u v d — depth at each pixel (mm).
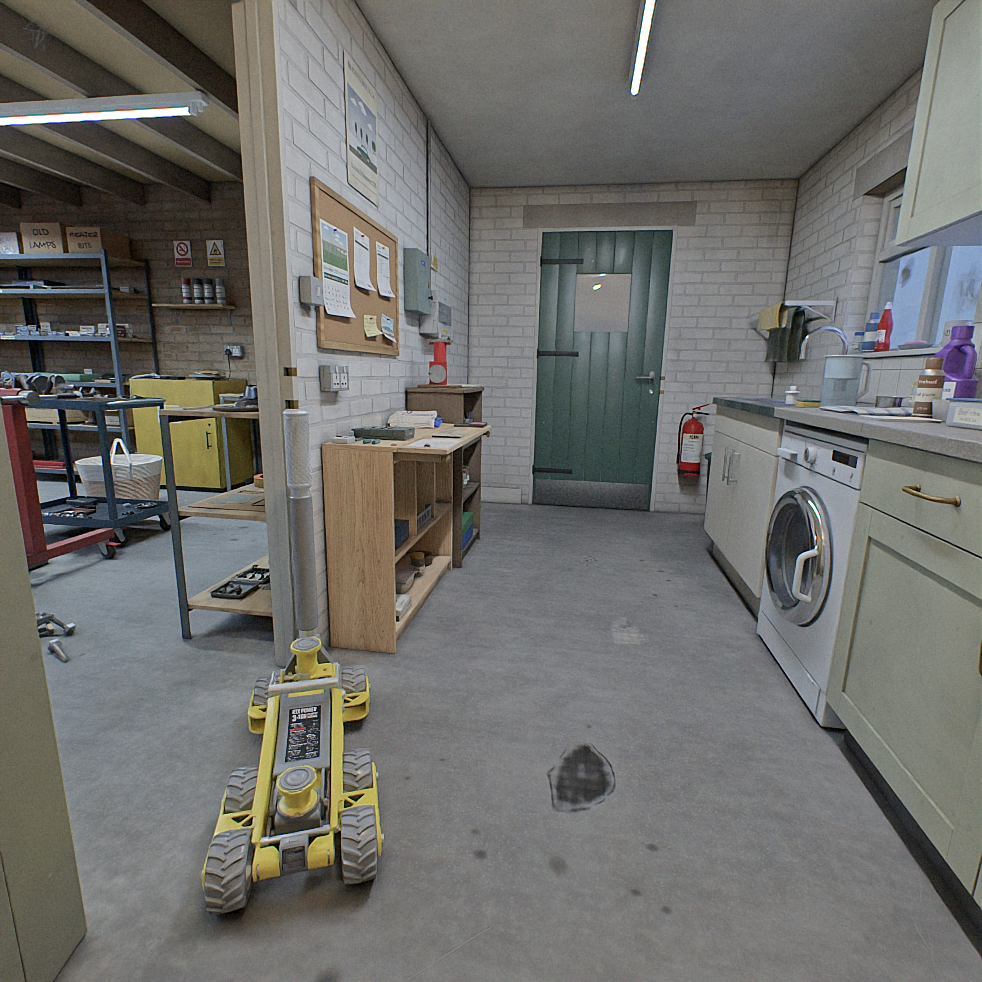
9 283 4795
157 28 2275
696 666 1928
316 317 1773
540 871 1120
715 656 2000
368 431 1987
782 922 1027
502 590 2561
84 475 3531
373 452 1825
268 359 1639
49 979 884
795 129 2837
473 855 1154
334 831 1085
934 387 1491
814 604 1610
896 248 2536
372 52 2098
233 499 2103
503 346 4051
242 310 4504
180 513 1940
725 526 2679
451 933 992
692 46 2146
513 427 4161
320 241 1743
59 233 4216
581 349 3965
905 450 1223
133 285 4613
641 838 1206
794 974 937
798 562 1586
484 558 2996
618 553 3132
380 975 921
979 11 1486
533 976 925
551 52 2208
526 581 2679
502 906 1045
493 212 3873
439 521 2757
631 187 3701
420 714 1623
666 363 3893
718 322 3784
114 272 4617
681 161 3294
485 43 2158
